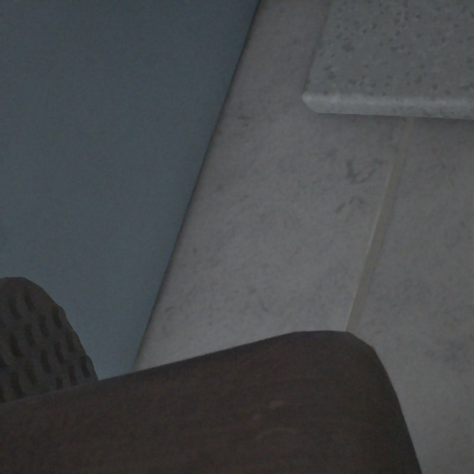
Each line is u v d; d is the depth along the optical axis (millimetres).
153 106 528
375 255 496
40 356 118
